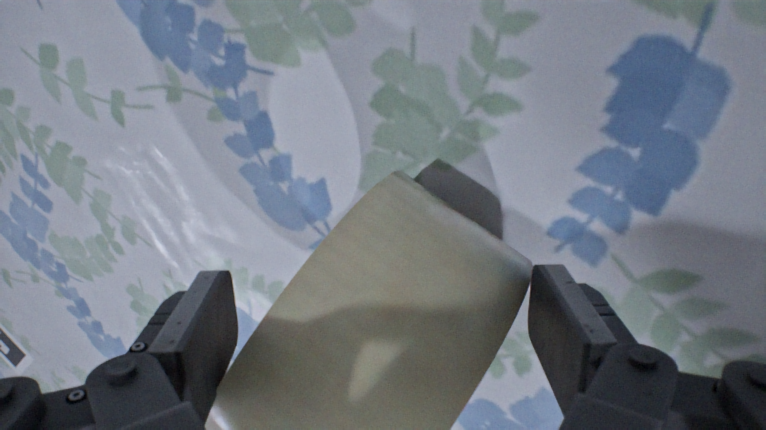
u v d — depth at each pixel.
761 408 0.086
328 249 0.126
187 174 0.241
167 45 0.211
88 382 0.094
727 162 0.145
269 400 0.121
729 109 0.139
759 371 0.093
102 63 0.231
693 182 0.151
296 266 0.239
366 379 0.118
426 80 0.171
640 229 0.164
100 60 0.231
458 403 0.118
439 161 0.183
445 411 0.117
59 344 0.390
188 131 0.228
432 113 0.176
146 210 0.267
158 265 0.286
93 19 0.221
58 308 0.362
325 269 0.124
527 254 0.186
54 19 0.231
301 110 0.198
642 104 0.147
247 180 0.227
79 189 0.284
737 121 0.139
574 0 0.142
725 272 0.159
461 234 0.143
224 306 0.133
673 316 0.173
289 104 0.199
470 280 0.131
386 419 0.117
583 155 0.161
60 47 0.238
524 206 0.177
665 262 0.166
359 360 0.119
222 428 0.128
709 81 0.138
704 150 0.146
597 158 0.160
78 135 0.262
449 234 0.140
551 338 0.126
